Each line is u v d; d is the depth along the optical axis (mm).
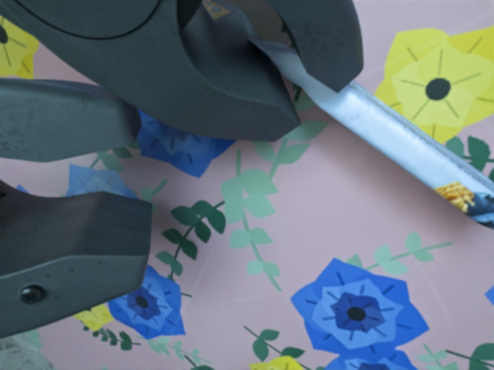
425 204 205
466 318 224
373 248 227
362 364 268
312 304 261
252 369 312
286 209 237
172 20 88
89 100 102
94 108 102
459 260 211
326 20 100
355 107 146
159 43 92
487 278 210
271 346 293
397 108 189
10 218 143
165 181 262
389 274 230
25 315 111
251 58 139
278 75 163
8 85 92
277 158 224
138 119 147
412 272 224
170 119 116
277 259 256
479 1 162
